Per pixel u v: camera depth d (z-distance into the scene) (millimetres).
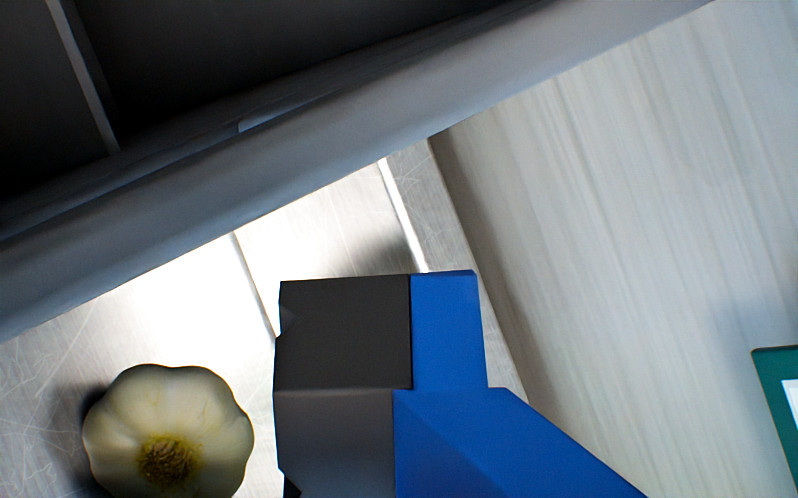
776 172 427
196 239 258
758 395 461
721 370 468
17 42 409
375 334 124
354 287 130
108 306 539
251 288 569
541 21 300
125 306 543
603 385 507
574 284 500
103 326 538
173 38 493
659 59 442
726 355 464
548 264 505
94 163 390
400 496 122
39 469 521
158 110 514
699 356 472
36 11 396
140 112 523
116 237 249
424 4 406
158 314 549
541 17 300
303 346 123
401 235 498
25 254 242
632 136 460
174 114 493
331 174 272
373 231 507
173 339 551
